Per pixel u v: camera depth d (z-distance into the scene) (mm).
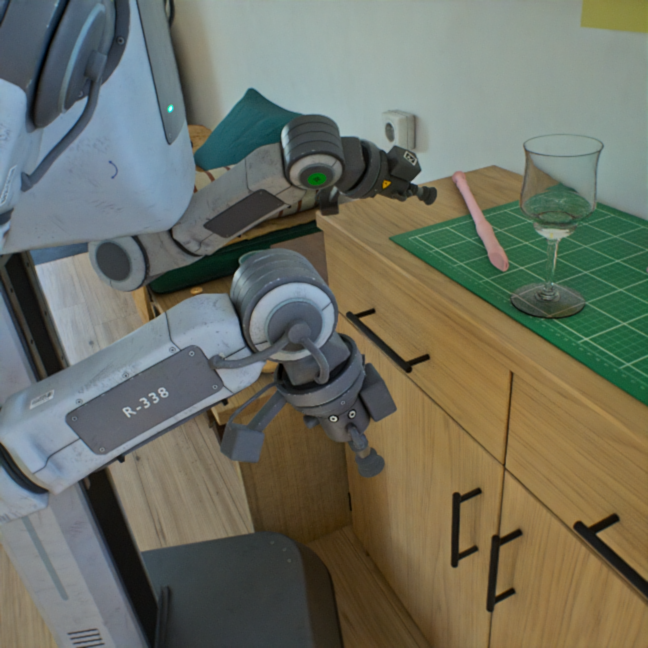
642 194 831
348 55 1447
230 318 420
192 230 770
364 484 1157
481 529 782
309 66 1656
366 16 1324
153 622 939
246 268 444
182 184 540
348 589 1293
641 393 521
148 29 469
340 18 1428
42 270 2837
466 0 1028
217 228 772
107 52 395
